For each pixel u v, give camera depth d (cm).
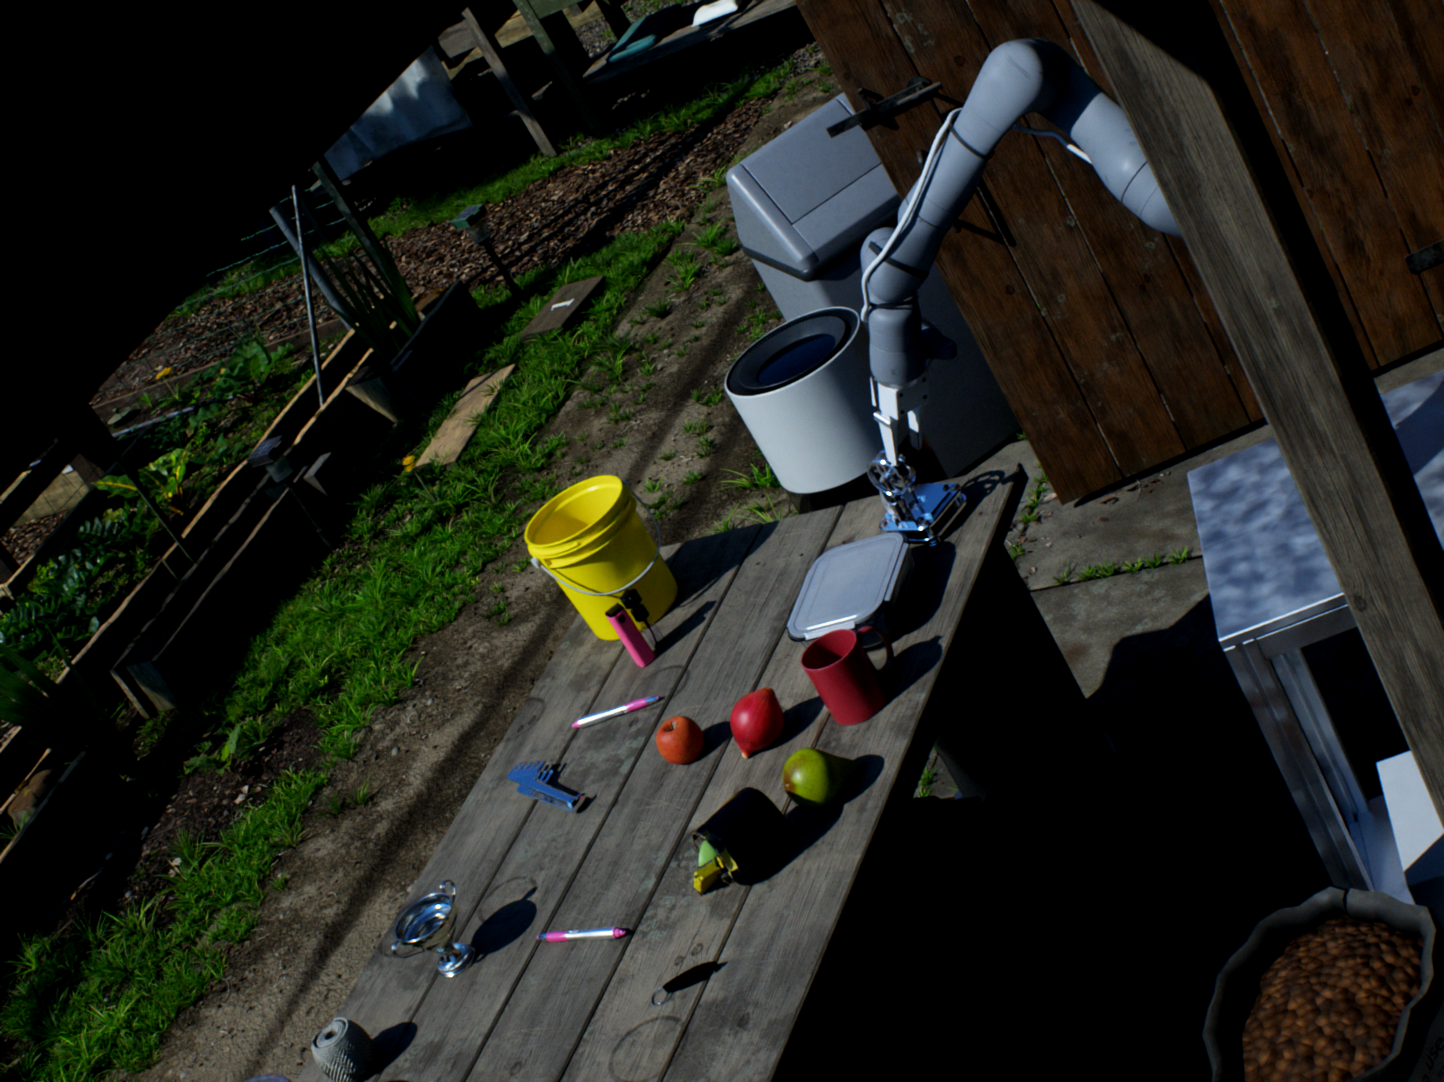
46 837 554.9
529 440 628.0
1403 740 334.4
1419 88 392.9
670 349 639.0
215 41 81.2
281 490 666.0
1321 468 192.0
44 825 555.3
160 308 76.2
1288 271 181.3
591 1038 251.3
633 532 324.2
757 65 835.1
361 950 451.2
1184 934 326.1
